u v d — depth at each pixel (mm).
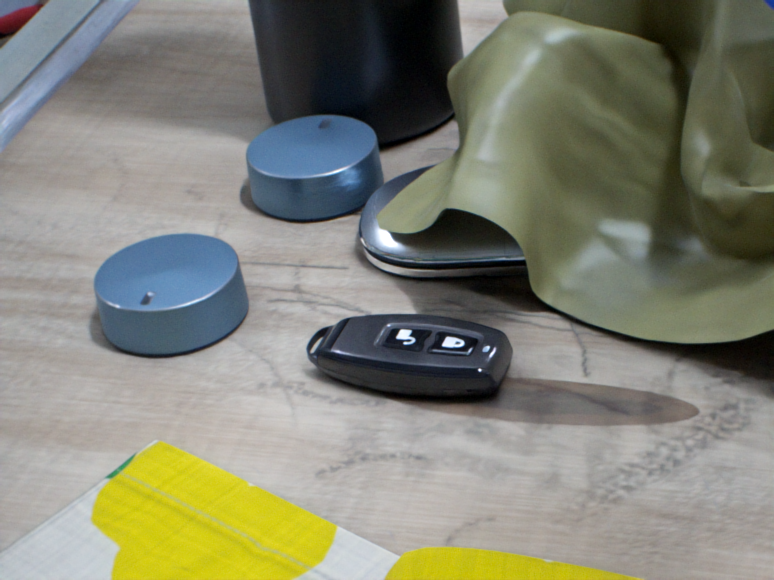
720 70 480
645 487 451
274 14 585
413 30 587
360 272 546
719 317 486
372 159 575
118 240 574
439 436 475
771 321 467
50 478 475
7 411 502
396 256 536
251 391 500
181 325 511
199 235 539
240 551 440
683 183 528
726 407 475
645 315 508
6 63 676
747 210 484
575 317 516
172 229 577
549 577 407
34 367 519
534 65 506
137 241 573
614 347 502
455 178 495
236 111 642
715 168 485
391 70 591
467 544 439
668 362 494
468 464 464
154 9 724
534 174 504
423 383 483
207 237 538
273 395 497
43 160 624
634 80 519
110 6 725
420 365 483
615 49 515
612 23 524
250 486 460
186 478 465
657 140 525
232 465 473
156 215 585
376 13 577
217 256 528
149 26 710
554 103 511
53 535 452
